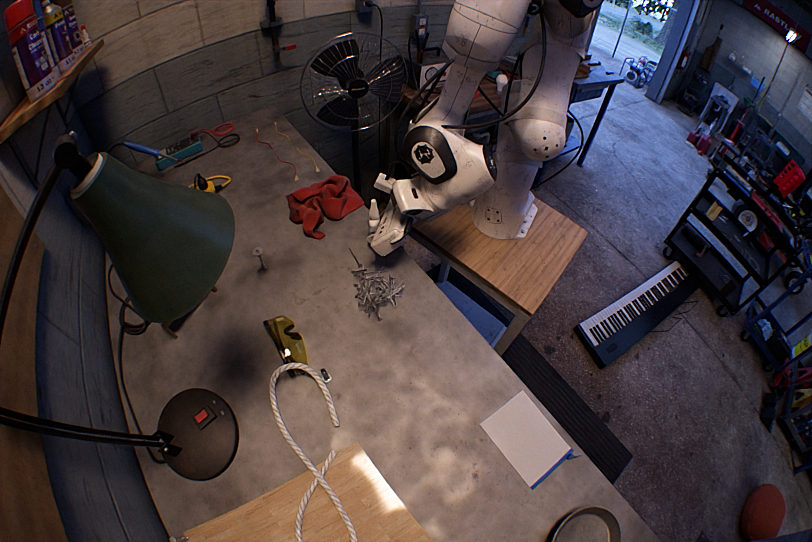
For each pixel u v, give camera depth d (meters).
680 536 0.940
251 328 0.638
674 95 4.915
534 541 0.422
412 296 0.709
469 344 0.650
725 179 1.397
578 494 0.470
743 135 3.712
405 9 1.247
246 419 0.528
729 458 1.153
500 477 0.497
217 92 1.052
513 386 0.600
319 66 1.031
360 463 0.504
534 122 0.567
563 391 1.475
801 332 1.674
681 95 4.523
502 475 0.499
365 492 0.474
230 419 0.508
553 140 0.570
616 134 3.166
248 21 0.920
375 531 0.434
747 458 1.121
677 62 3.532
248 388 0.564
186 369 0.568
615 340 1.582
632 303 1.755
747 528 0.770
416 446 0.528
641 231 2.214
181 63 0.874
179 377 0.556
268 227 0.803
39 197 0.143
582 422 1.375
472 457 0.519
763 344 1.445
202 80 0.977
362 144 1.724
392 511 0.457
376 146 1.794
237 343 0.616
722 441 1.229
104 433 0.300
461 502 0.470
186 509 0.406
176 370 0.564
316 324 0.656
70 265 0.507
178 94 0.949
